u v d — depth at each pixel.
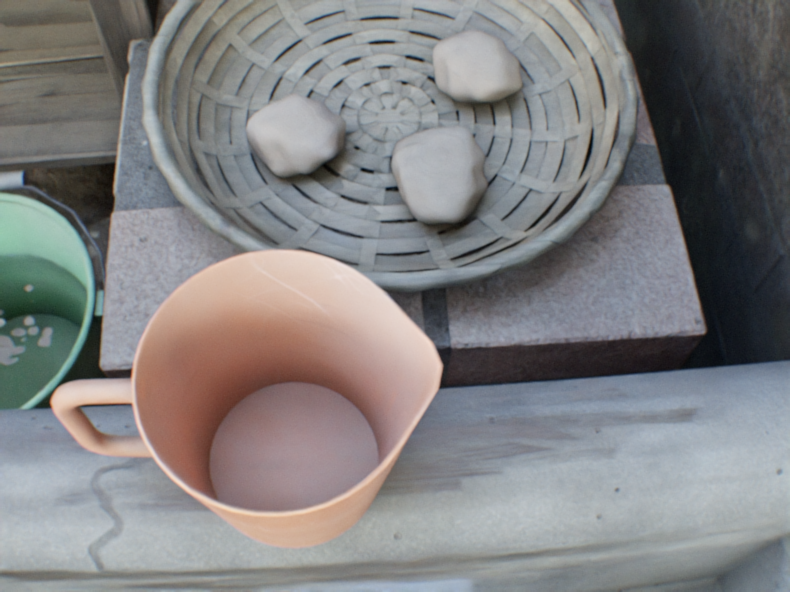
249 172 0.764
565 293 0.721
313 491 0.432
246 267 0.375
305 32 0.838
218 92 0.792
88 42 1.072
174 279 0.715
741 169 0.843
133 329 0.693
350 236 0.739
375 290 0.365
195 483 0.382
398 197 0.757
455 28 0.847
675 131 1.008
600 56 0.775
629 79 0.735
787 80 0.732
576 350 0.720
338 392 0.455
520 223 0.736
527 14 0.831
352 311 0.390
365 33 0.839
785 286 0.767
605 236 0.748
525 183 0.764
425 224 0.743
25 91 1.033
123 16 0.809
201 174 0.765
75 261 0.907
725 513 0.459
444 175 0.708
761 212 0.807
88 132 1.005
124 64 0.866
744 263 0.851
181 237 0.734
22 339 0.904
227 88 0.798
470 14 0.852
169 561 0.439
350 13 0.851
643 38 1.085
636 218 0.758
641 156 0.791
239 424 0.447
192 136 0.752
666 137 1.039
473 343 0.698
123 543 0.434
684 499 0.453
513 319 0.708
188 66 0.772
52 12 1.097
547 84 0.813
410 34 0.843
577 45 0.798
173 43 0.836
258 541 0.439
